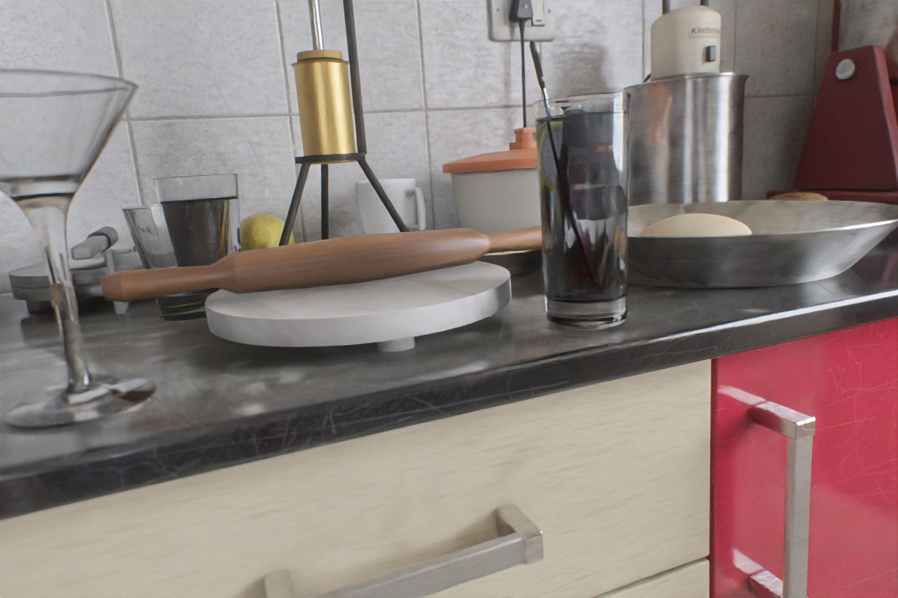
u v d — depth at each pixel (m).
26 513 0.290
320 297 0.455
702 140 0.893
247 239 0.772
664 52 0.920
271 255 0.464
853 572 0.569
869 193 0.962
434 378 0.362
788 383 0.499
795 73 1.207
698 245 0.504
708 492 0.485
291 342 0.397
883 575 0.586
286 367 0.402
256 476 0.350
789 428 0.458
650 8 1.064
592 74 1.042
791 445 0.460
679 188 0.913
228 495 0.346
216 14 0.820
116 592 0.332
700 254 0.511
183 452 0.311
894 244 0.690
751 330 0.443
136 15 0.787
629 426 0.445
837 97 0.988
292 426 0.329
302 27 0.862
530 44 0.402
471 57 0.959
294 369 0.397
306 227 0.906
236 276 0.453
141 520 0.331
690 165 0.902
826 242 0.495
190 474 0.314
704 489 0.483
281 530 0.360
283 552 0.363
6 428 0.333
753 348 0.448
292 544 0.364
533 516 0.426
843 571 0.563
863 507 0.559
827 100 1.003
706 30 0.897
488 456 0.405
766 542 0.519
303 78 0.716
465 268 0.536
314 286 0.486
